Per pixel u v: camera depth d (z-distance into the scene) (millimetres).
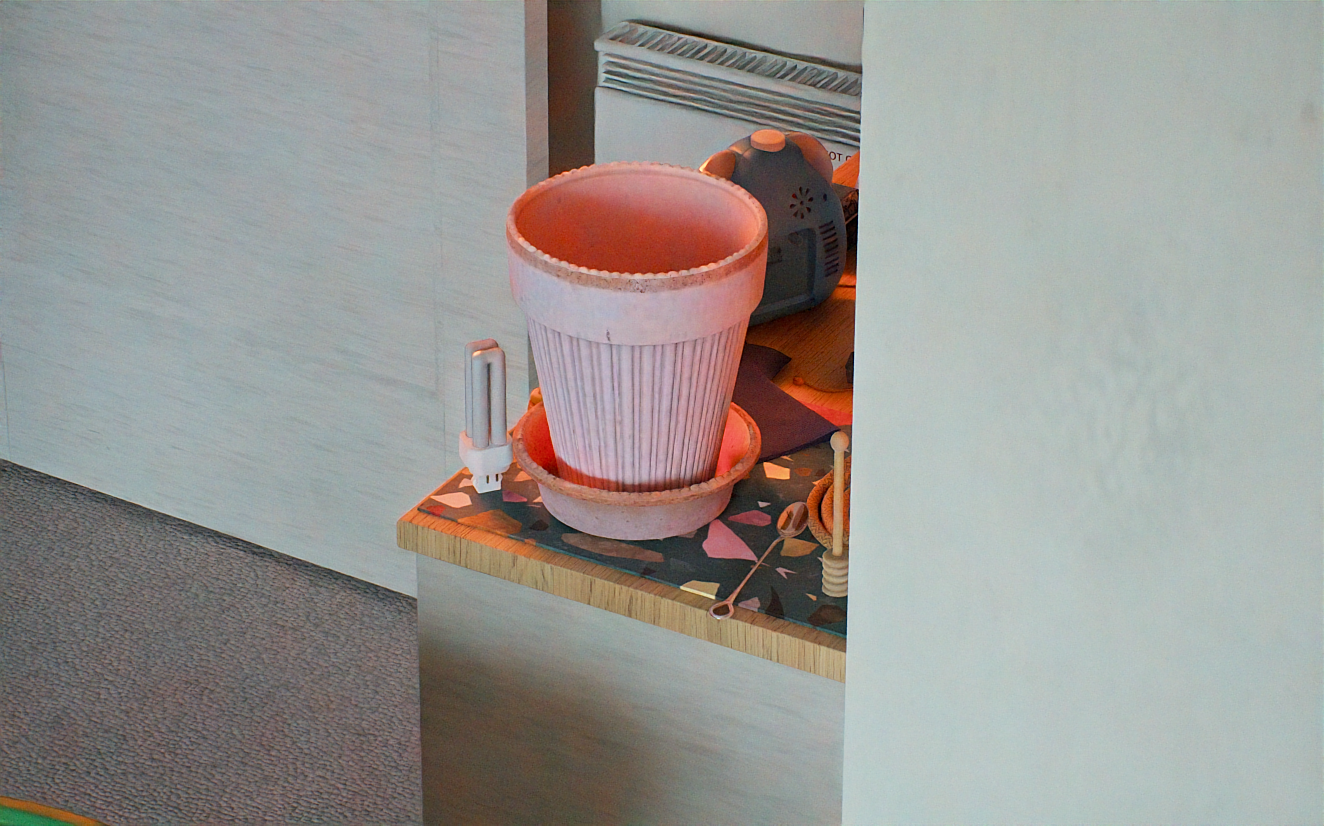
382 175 4174
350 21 4123
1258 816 2169
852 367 2887
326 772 4069
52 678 4230
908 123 2123
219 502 4473
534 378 4171
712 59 4061
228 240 4326
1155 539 2138
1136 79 2043
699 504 2673
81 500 4580
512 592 2695
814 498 2721
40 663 4257
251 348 4363
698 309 2591
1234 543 2114
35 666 4252
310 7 4146
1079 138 2073
